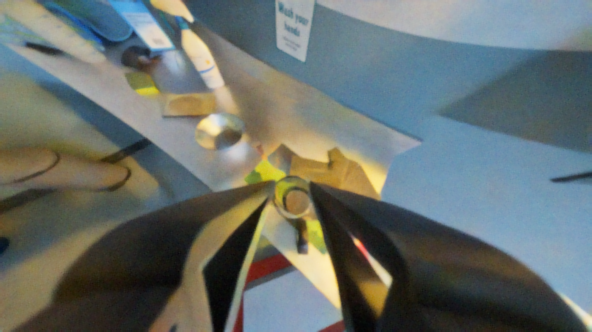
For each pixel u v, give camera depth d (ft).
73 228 3.753
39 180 3.247
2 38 2.048
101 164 3.849
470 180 1.564
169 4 1.415
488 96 1.075
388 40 1.099
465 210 1.899
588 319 1.193
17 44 2.045
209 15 2.029
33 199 3.995
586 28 0.850
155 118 1.768
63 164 3.356
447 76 1.082
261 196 0.231
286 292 2.529
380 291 0.166
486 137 1.239
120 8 1.987
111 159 4.360
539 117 1.070
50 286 3.367
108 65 2.084
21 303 3.299
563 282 2.042
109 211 3.903
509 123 1.133
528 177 1.337
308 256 1.210
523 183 1.385
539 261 1.966
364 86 1.402
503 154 1.280
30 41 1.996
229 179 1.472
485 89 1.058
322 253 1.218
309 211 1.357
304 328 2.385
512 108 1.077
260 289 2.525
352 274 0.172
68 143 3.723
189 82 2.101
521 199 1.494
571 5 0.827
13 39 2.061
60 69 1.965
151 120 1.750
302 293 2.537
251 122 1.845
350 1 1.085
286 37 1.525
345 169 1.524
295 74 1.794
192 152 1.591
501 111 1.104
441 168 1.614
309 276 1.155
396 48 1.104
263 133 1.775
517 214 1.626
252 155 1.620
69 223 3.796
